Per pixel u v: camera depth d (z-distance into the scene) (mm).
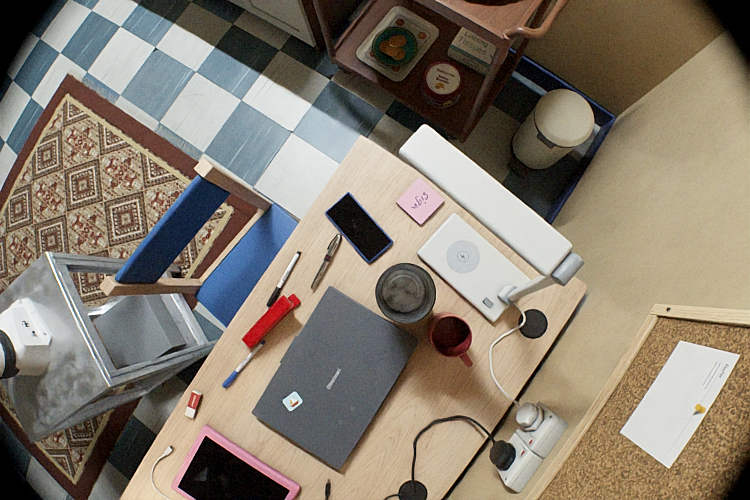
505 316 784
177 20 1677
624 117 1331
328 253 797
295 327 805
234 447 781
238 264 1127
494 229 398
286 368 776
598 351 635
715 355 377
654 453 377
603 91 1362
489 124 1567
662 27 955
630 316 608
